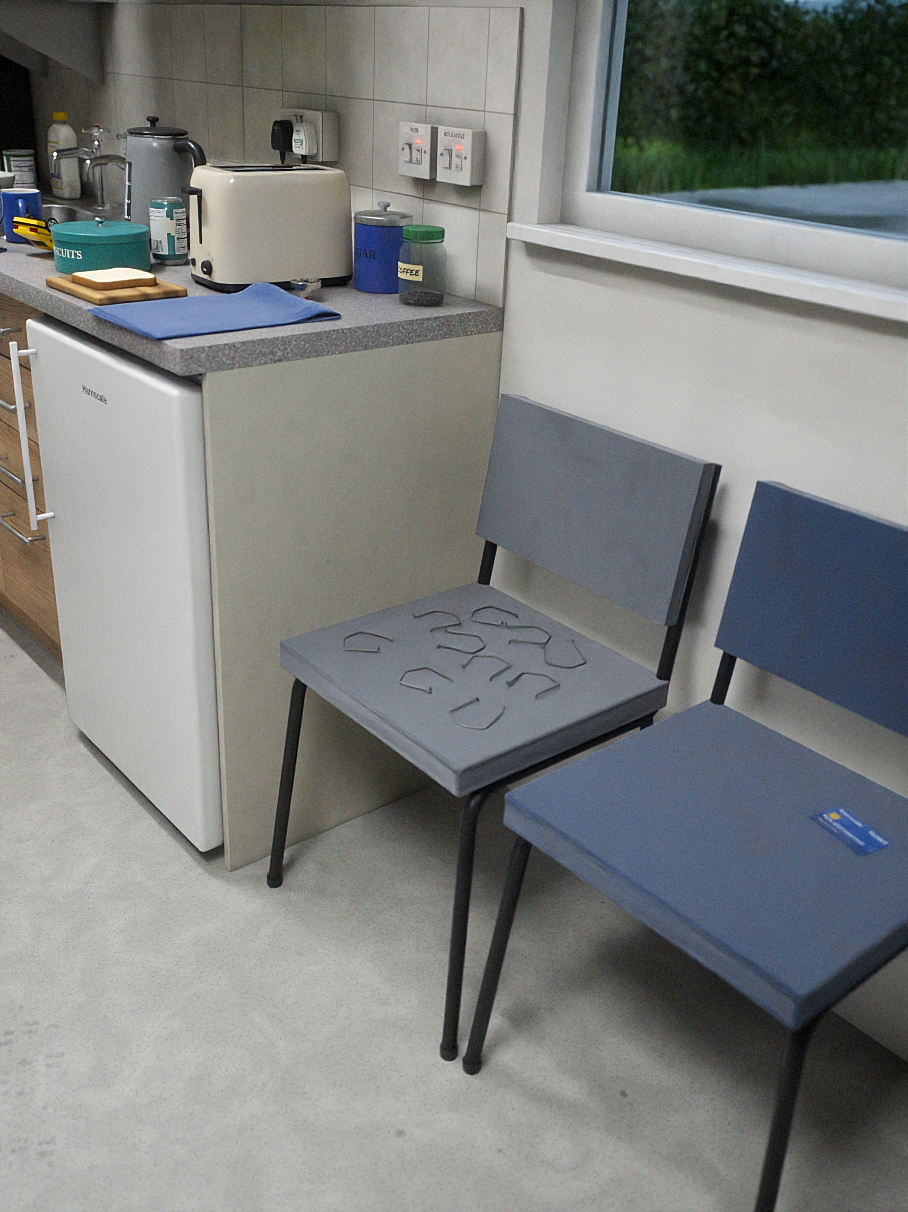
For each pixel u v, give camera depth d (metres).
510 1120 1.576
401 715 1.606
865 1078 1.668
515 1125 1.569
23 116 3.201
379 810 2.201
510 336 1.974
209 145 2.548
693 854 1.354
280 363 1.721
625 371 1.796
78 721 2.317
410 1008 1.751
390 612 1.896
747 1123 1.588
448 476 2.019
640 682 1.721
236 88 2.414
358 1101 1.593
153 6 2.589
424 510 2.011
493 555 1.995
